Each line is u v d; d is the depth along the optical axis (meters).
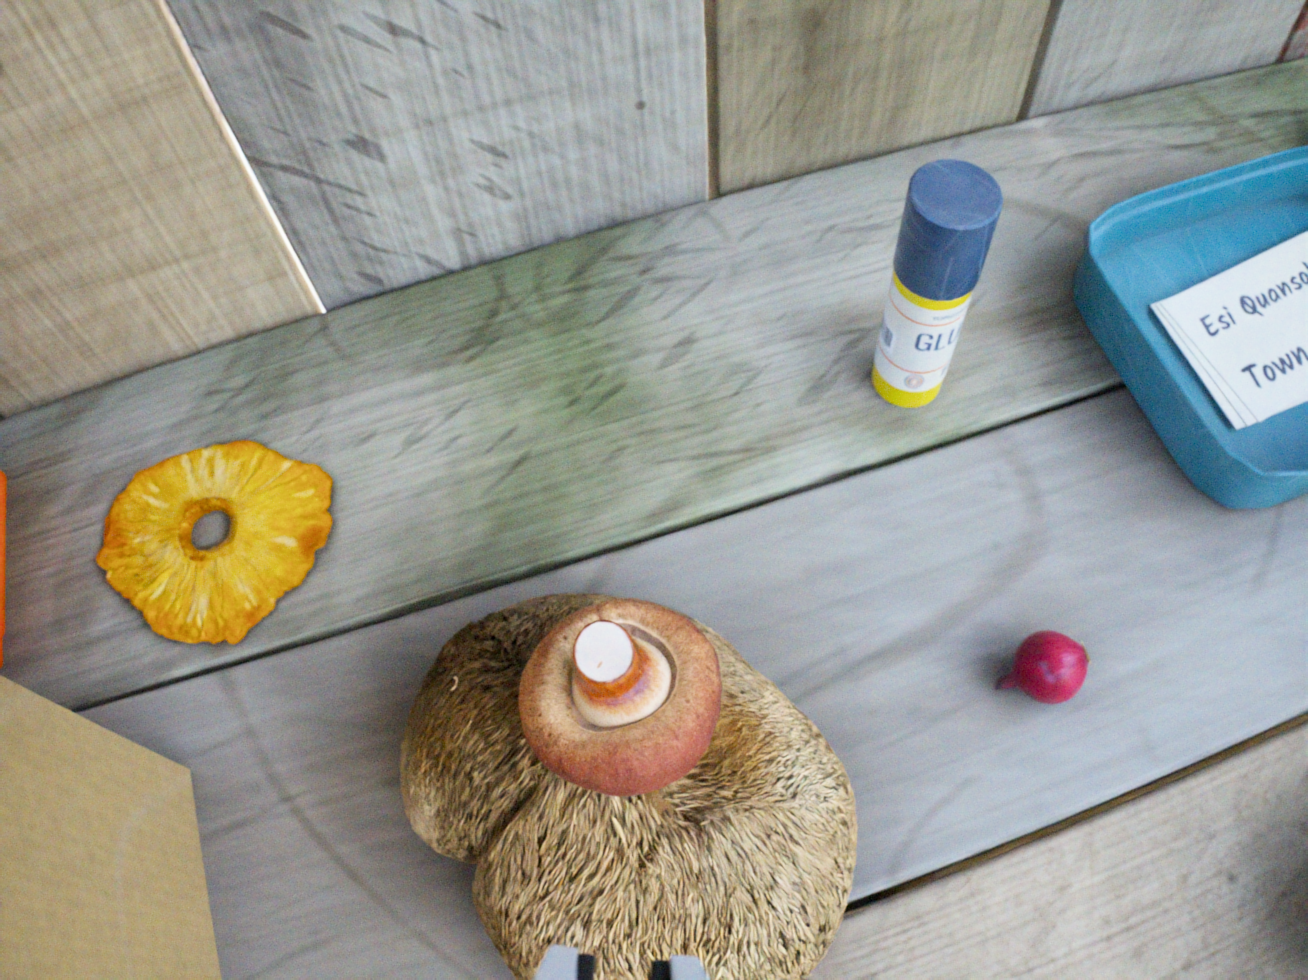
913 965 0.284
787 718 0.278
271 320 0.420
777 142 0.424
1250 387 0.361
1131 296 0.389
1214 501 0.348
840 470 0.366
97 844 0.251
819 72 0.395
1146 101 0.444
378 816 0.316
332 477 0.377
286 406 0.394
